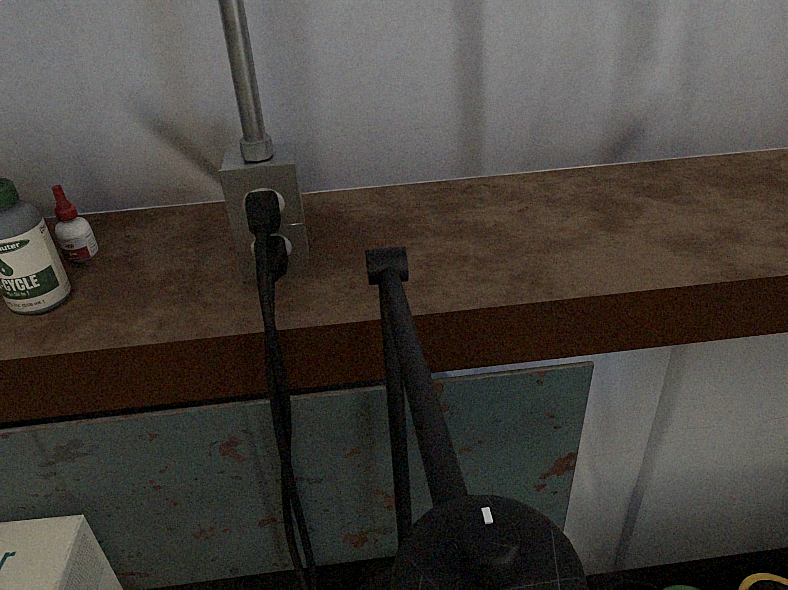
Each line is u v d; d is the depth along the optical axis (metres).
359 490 0.632
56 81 0.590
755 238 0.596
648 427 0.973
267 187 0.523
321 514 0.647
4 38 0.562
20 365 0.507
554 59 0.625
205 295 0.561
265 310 0.466
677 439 0.980
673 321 0.563
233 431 0.566
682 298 0.548
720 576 0.775
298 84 0.615
